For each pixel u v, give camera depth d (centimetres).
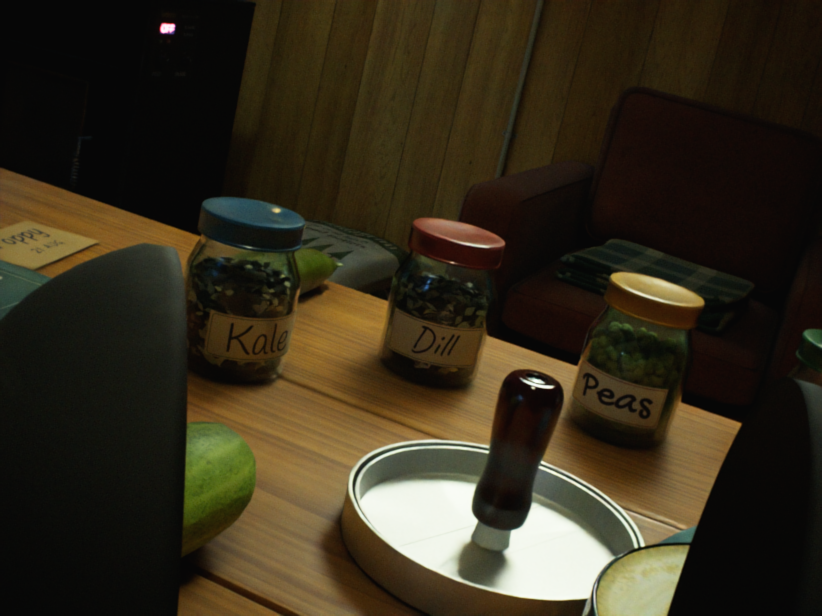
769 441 7.5
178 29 267.3
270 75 325.4
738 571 8.1
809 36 260.4
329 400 54.0
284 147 328.3
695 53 273.1
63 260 65.8
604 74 284.1
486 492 41.0
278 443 47.9
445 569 39.5
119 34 260.9
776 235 241.6
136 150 268.4
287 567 38.2
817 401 5.8
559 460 53.0
